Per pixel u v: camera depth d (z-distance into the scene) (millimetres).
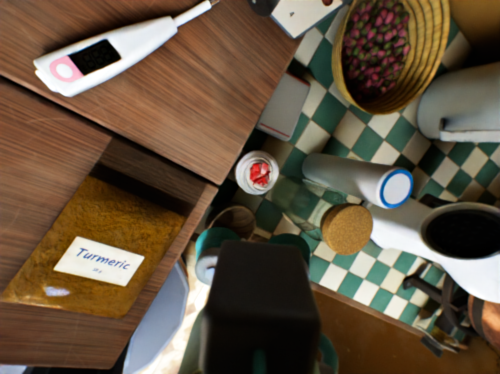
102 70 168
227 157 221
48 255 181
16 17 160
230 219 385
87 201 181
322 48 374
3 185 177
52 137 178
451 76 431
